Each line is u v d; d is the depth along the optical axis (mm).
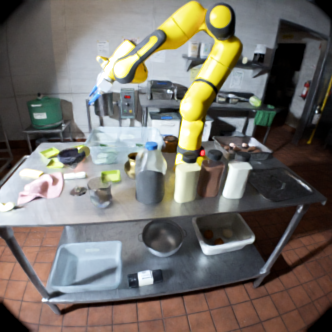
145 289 1050
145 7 2348
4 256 1326
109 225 1451
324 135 4013
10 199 686
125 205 721
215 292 1273
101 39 2450
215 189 781
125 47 752
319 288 1267
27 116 2745
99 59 813
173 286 1078
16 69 2396
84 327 1007
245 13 2570
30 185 744
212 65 692
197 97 712
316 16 2685
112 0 2235
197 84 730
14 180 793
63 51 2427
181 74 2878
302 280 1344
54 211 661
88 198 739
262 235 1757
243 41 2774
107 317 1080
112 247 1282
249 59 2929
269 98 7052
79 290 1002
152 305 1174
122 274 1119
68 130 2983
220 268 1197
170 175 927
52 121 2425
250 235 1284
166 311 1146
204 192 779
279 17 2653
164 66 2778
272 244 1665
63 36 2334
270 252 1587
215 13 562
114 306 1145
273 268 1448
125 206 716
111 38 2468
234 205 764
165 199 768
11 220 598
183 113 736
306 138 3953
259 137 4198
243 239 1348
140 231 1425
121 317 1090
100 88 862
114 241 1327
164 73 2828
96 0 2198
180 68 2831
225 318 1118
